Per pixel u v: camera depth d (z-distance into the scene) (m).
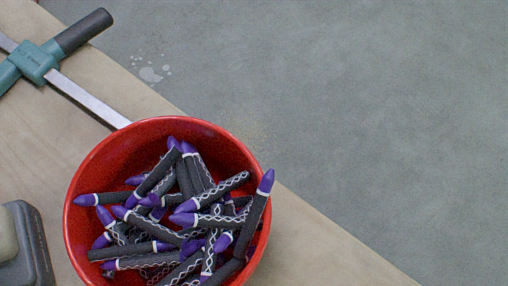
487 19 1.776
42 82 0.592
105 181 0.496
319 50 1.706
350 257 0.503
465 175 1.492
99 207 0.447
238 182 0.462
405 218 1.434
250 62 1.686
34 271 0.451
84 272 0.400
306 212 0.525
